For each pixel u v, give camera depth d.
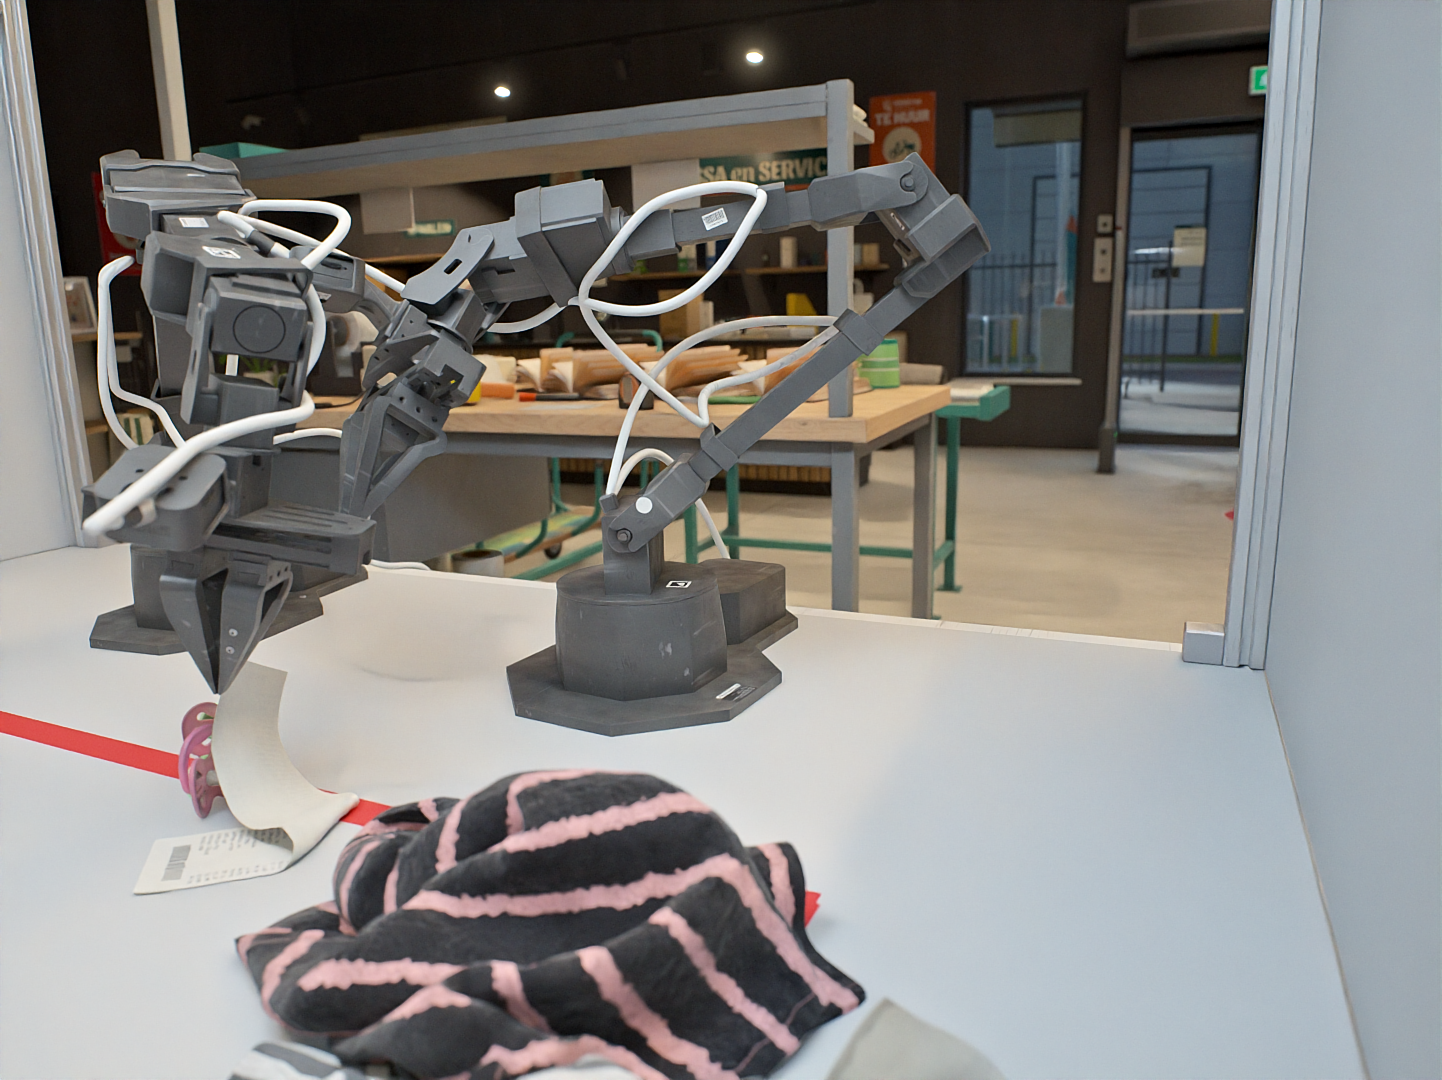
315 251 0.588
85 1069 0.379
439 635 0.915
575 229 0.676
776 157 8.021
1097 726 0.678
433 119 9.223
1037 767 0.620
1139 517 5.096
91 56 7.827
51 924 0.475
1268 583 0.757
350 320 2.507
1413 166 0.392
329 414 2.102
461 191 9.263
